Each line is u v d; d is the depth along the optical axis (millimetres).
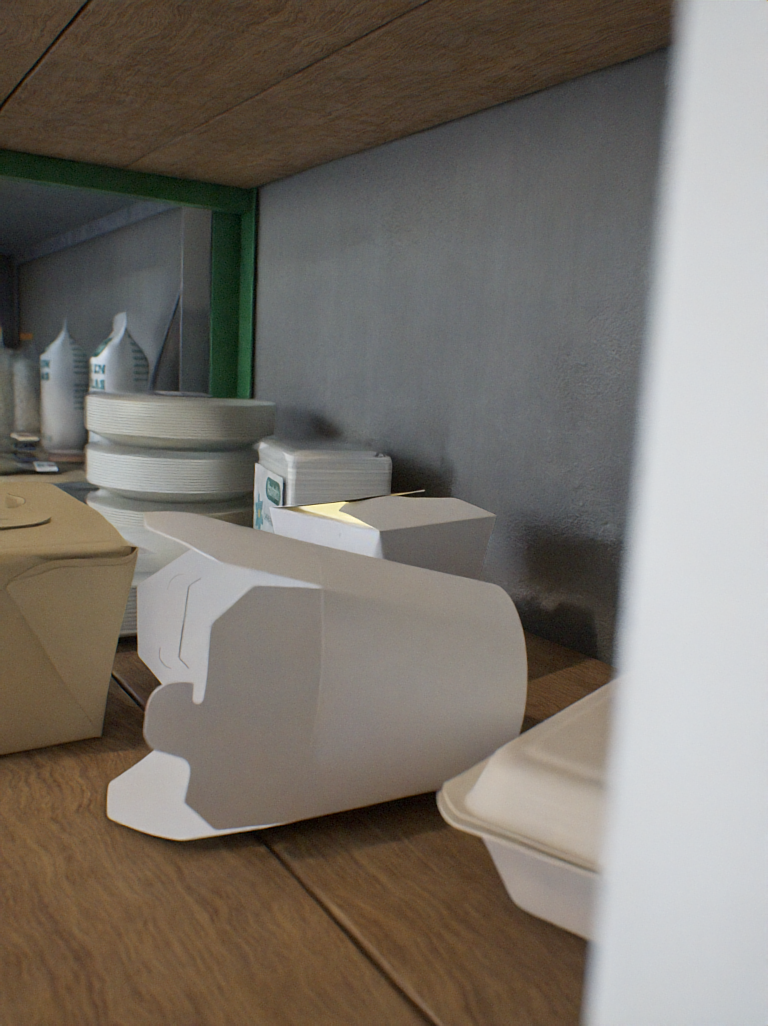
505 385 682
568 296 622
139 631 425
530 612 669
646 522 80
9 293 2220
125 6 511
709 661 63
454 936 297
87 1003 258
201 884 319
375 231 828
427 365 767
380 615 347
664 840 70
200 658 431
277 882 323
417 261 773
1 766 402
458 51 556
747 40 61
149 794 381
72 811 365
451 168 728
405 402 798
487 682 364
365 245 844
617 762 88
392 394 815
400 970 279
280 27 531
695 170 69
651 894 72
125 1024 250
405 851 348
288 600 328
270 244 1014
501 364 685
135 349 1192
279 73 615
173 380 1302
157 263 1340
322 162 877
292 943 289
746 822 60
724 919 62
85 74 639
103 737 438
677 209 76
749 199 60
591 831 271
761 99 59
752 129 60
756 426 59
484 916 309
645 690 75
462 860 344
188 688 311
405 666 349
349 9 499
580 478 620
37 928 290
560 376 632
